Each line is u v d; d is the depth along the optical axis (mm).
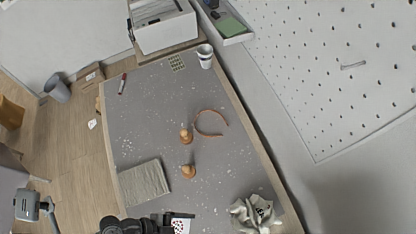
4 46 1043
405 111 179
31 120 1672
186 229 651
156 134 811
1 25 887
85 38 1530
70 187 1383
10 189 926
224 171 745
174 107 865
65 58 1583
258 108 774
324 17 258
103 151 1529
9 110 1464
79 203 1330
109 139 806
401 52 159
